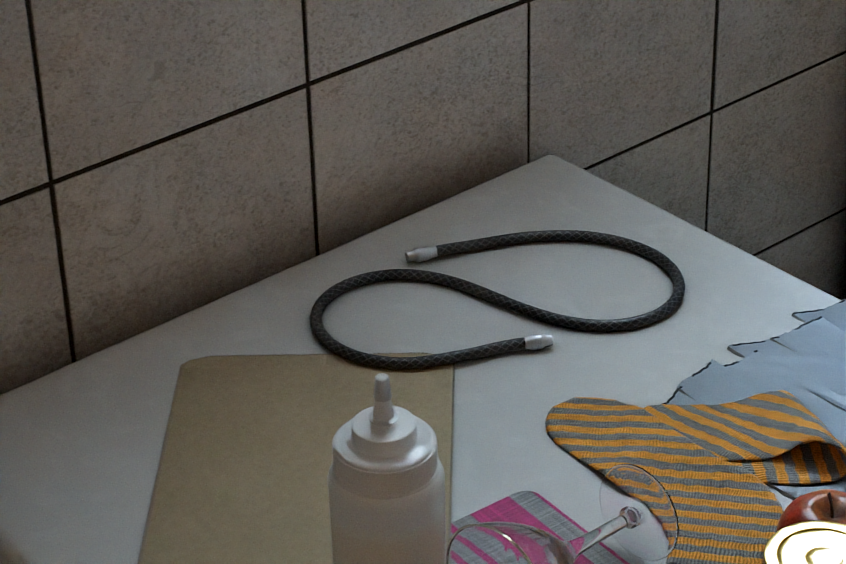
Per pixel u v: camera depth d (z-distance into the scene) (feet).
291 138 5.988
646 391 5.466
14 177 5.422
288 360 5.619
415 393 5.468
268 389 5.502
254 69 5.800
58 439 5.349
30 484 5.194
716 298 5.832
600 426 5.318
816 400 5.409
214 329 5.759
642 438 5.254
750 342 5.646
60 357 5.751
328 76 5.993
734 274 5.934
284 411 5.413
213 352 5.664
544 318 5.731
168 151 5.717
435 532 4.382
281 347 5.677
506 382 5.515
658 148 7.069
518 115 6.560
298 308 5.838
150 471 5.227
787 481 5.111
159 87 5.612
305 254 6.200
